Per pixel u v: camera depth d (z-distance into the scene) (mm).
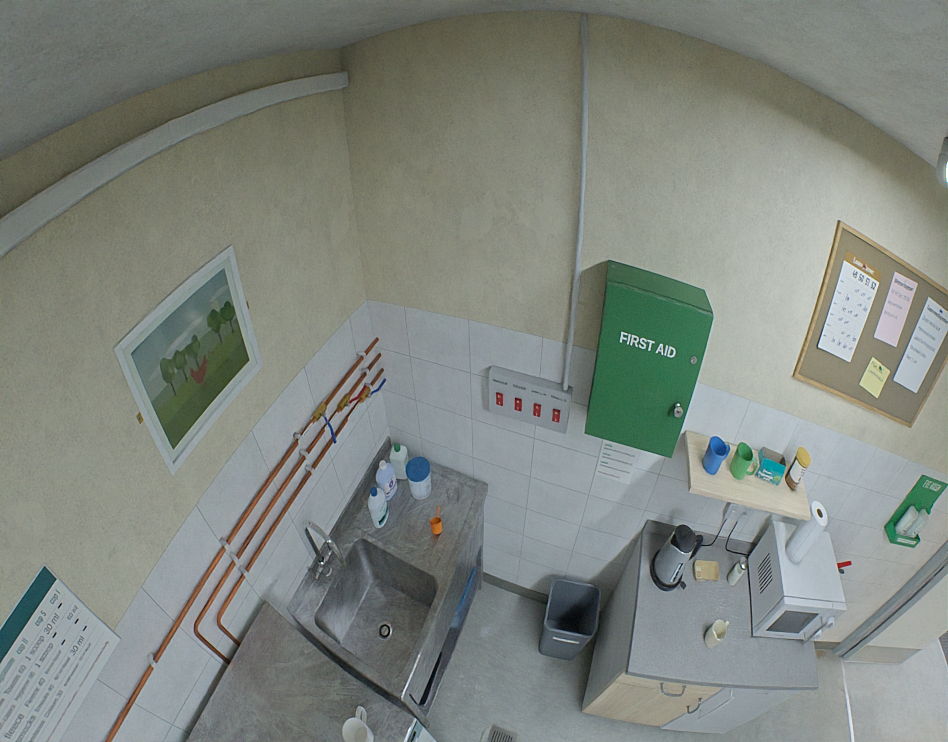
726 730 1144
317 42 805
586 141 855
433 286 1360
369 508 1528
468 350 1434
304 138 987
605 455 1372
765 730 1087
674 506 1334
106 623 447
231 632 922
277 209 962
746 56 510
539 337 1269
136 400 568
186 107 548
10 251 212
